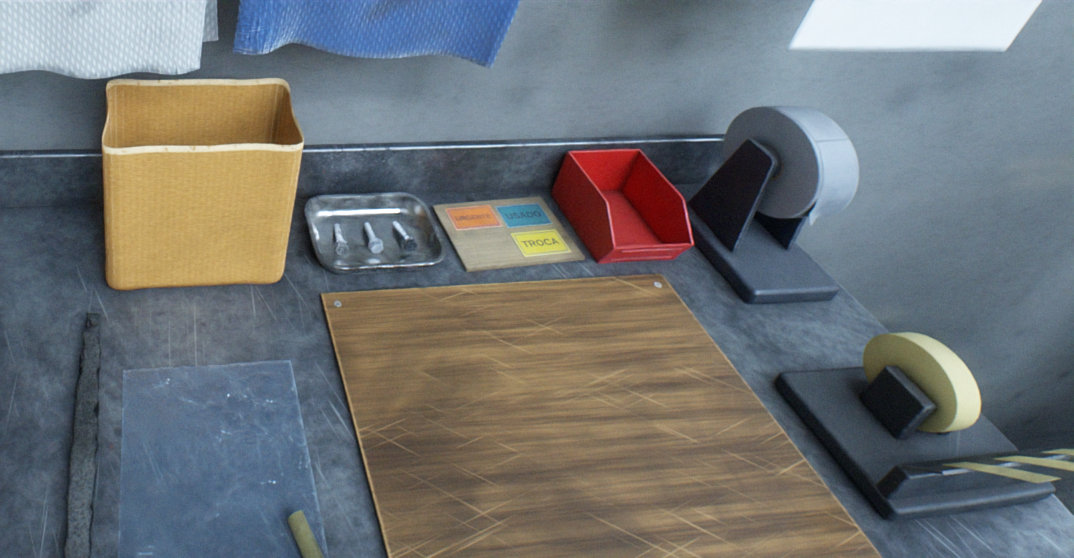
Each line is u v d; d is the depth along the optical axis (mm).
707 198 857
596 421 646
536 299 762
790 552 565
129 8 614
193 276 737
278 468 595
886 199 1041
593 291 777
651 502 589
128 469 585
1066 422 1508
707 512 586
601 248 812
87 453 585
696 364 706
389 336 709
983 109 967
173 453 599
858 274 1130
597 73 849
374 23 665
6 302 715
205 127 775
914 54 898
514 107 860
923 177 1026
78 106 781
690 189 913
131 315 714
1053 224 1125
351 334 707
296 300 745
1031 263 1174
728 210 826
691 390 681
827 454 643
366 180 874
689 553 558
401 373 674
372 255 804
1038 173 1053
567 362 697
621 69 851
